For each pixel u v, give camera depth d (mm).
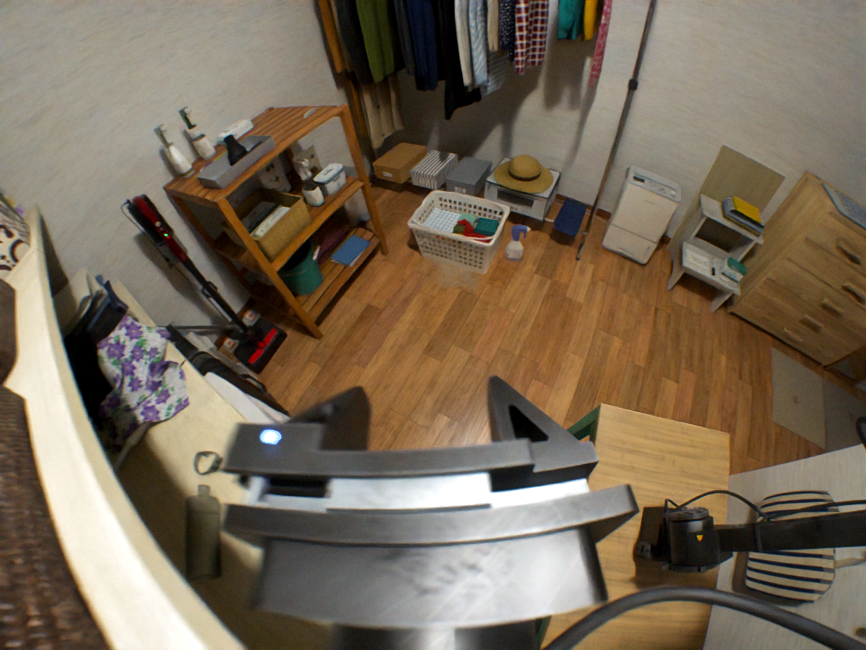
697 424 1195
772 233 1116
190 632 72
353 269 1635
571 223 1660
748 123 909
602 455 534
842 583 286
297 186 1454
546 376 1407
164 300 1214
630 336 1463
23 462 97
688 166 1291
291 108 1157
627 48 995
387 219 2031
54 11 319
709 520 301
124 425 554
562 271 1698
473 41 932
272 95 1236
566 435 101
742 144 1004
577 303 1586
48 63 387
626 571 419
